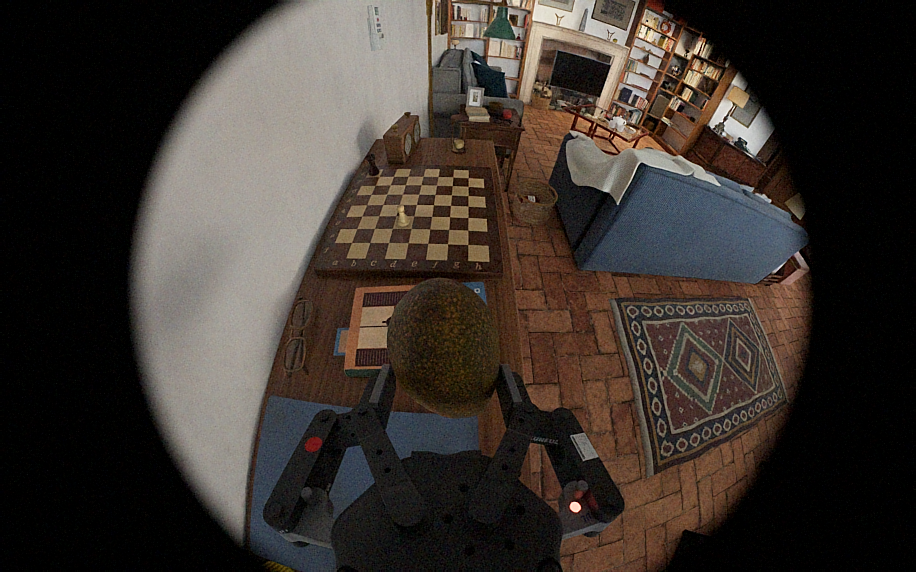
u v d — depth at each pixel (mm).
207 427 178
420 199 511
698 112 2436
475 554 52
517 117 1523
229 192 220
